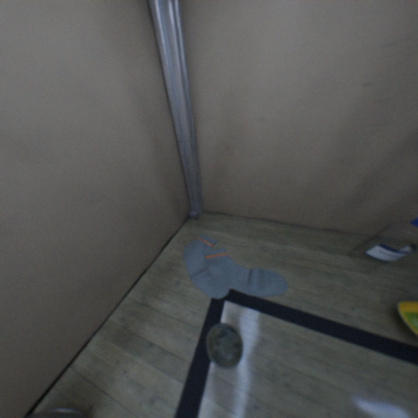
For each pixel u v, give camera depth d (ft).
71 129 0.605
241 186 1.615
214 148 1.409
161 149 1.182
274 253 1.418
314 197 1.439
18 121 0.467
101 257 0.874
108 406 0.692
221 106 1.139
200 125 1.283
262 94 0.998
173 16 0.795
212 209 2.090
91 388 0.742
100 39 0.626
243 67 0.938
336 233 1.610
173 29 0.822
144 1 0.769
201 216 2.034
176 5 0.803
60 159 0.586
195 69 1.018
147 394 0.717
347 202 1.361
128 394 0.720
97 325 0.951
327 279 1.168
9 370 0.587
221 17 0.825
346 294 1.064
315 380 0.728
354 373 0.741
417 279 1.131
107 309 0.997
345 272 1.211
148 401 0.698
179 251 1.502
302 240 1.546
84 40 0.580
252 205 1.780
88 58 0.606
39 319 0.642
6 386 0.590
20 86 0.459
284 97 0.978
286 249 1.453
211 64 0.978
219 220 1.931
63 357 0.787
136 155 0.951
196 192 1.736
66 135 0.592
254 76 0.948
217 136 1.318
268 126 1.127
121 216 0.935
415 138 0.921
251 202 1.749
